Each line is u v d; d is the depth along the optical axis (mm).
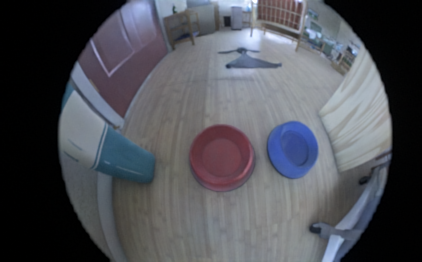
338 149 244
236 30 1315
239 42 793
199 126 339
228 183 212
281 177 260
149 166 248
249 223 210
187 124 345
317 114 356
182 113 368
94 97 150
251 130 327
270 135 304
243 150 274
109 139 116
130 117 387
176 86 450
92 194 108
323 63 829
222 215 224
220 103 380
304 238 155
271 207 225
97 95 166
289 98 393
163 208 227
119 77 285
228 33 1123
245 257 156
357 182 180
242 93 402
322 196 211
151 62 541
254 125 335
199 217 221
